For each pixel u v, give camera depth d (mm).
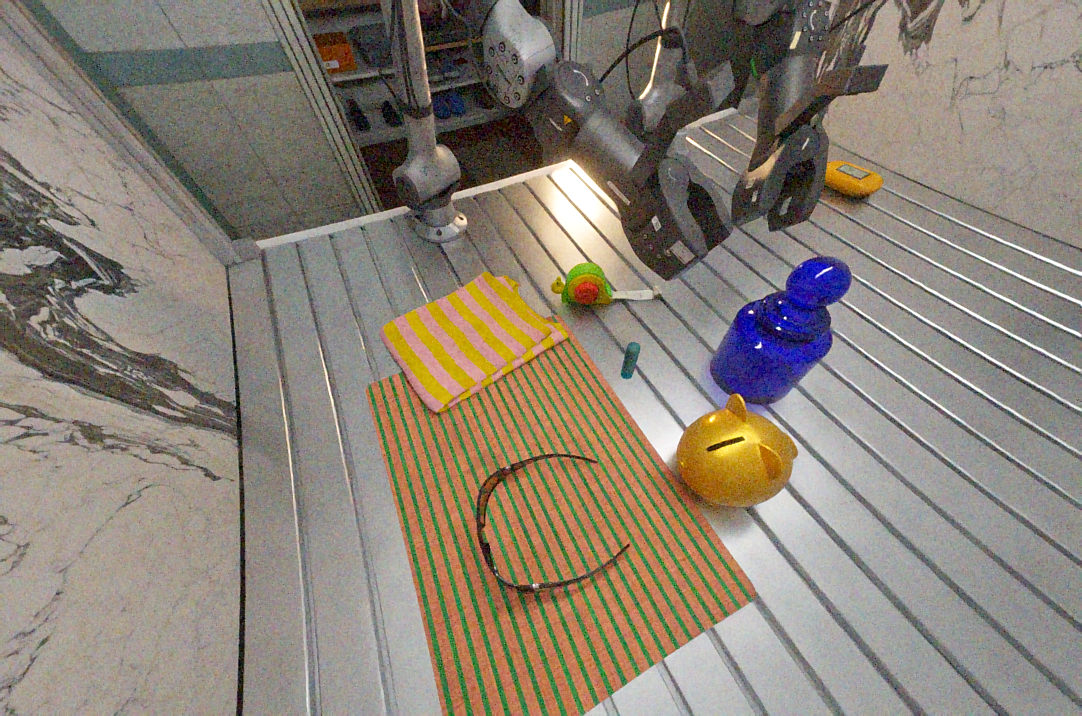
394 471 517
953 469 519
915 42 797
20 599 279
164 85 1208
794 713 385
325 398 588
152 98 1218
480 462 520
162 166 636
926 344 619
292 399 588
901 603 434
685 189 464
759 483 412
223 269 745
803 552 458
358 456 533
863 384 582
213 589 417
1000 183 763
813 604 430
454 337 615
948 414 556
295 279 737
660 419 555
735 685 394
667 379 593
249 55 1226
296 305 699
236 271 750
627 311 676
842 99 914
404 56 567
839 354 613
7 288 358
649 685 394
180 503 418
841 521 476
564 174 929
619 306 683
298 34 1224
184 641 369
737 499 425
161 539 383
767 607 429
